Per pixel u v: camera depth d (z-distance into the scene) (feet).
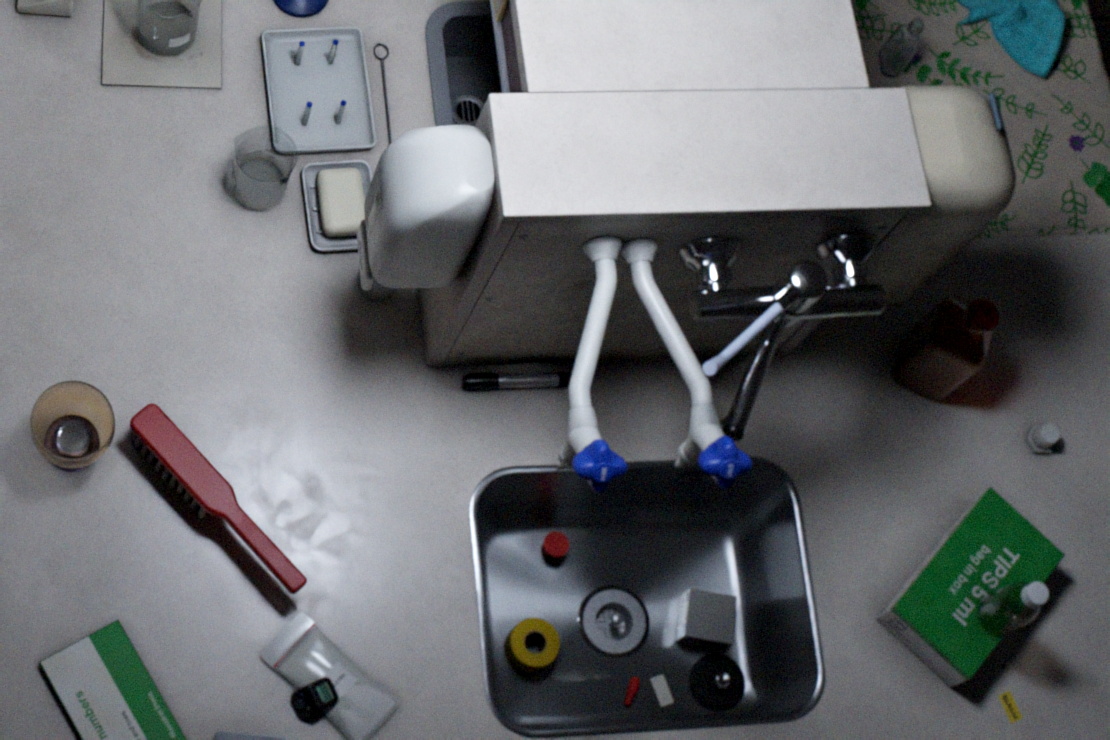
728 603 7.679
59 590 7.300
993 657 7.214
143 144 8.133
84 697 7.088
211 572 7.342
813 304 6.494
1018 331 7.826
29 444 7.552
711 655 7.702
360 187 7.940
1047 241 8.011
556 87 6.610
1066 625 7.270
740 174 6.478
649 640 7.745
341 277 7.887
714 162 6.496
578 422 6.316
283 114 8.194
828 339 7.801
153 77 8.255
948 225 6.689
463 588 7.328
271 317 7.805
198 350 7.738
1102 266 7.963
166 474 7.451
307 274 7.890
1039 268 7.955
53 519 7.422
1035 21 8.424
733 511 7.909
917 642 7.136
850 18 6.758
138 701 7.085
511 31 7.044
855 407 7.671
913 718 7.110
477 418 7.632
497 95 6.592
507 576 7.854
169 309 7.812
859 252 6.635
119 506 7.450
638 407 7.661
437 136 6.597
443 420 7.626
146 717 7.060
